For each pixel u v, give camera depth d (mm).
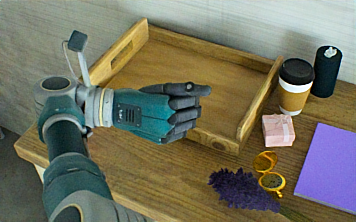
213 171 790
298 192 739
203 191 761
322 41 906
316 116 870
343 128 846
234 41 1020
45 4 1260
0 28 1461
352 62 903
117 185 776
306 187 745
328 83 876
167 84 656
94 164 531
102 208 389
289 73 801
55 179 482
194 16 1027
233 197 705
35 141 854
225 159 807
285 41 951
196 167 797
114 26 1182
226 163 801
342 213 717
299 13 889
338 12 844
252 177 777
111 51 932
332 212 719
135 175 790
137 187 772
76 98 663
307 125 855
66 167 499
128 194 763
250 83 934
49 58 1435
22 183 1777
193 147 830
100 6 1156
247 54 955
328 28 878
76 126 608
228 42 1030
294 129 850
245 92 916
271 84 876
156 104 639
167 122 643
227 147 803
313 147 804
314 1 854
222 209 735
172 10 1047
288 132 803
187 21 1048
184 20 1050
